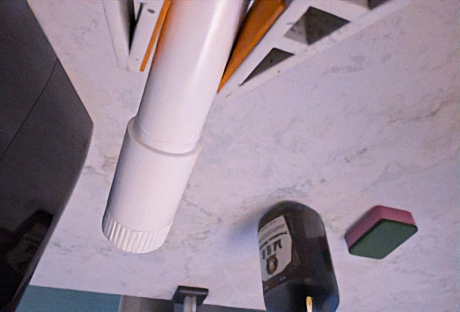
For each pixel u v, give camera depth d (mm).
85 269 694
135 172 88
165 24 74
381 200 568
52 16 357
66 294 2374
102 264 682
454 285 774
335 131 468
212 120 451
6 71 296
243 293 778
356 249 603
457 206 583
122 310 1576
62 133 363
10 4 310
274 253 518
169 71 76
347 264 702
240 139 474
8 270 285
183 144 86
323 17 67
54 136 351
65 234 613
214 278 729
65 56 387
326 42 67
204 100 81
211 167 508
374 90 425
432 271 729
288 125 459
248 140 475
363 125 462
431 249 671
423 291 790
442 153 499
